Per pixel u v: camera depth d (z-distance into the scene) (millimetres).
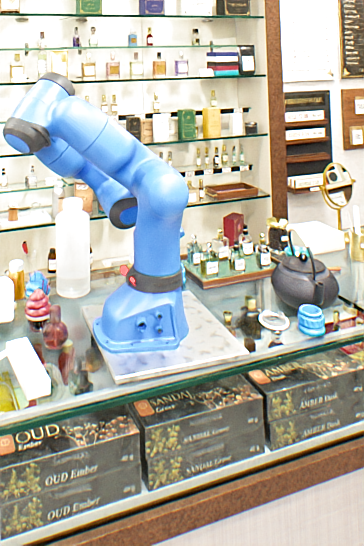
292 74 2945
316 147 2970
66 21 2535
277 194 2561
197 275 1501
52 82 1273
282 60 2646
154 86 2669
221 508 1042
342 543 1137
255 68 2686
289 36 2956
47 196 2445
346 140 3045
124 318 1141
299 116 2905
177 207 1115
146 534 987
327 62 3034
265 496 1077
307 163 2941
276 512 1088
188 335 1178
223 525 1046
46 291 1259
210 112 2507
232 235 2561
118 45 2618
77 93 2529
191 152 2713
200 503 1027
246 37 2762
